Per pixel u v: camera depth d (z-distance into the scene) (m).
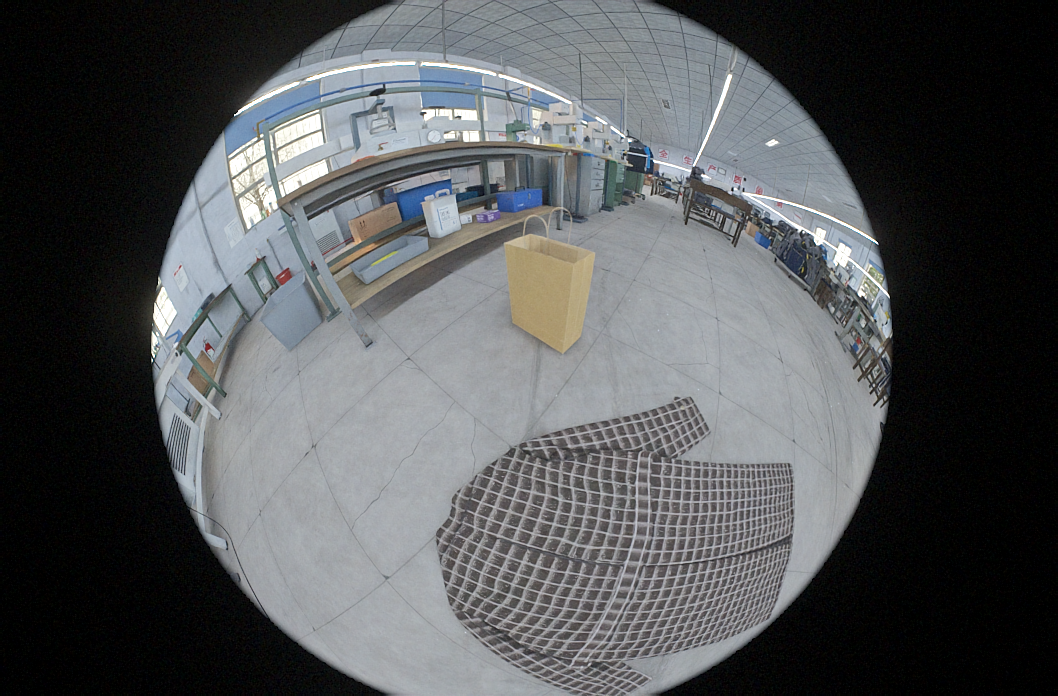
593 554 0.320
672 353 0.724
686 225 2.429
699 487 0.379
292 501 0.328
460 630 0.182
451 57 1.365
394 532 0.361
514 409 0.619
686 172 9.296
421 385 0.688
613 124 7.217
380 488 0.442
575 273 0.533
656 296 0.991
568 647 0.135
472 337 0.835
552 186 2.242
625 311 0.906
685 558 0.251
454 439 0.558
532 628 0.188
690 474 0.409
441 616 0.207
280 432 0.504
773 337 0.741
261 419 0.523
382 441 0.544
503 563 0.319
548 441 0.534
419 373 0.724
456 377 0.707
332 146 0.496
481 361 0.750
